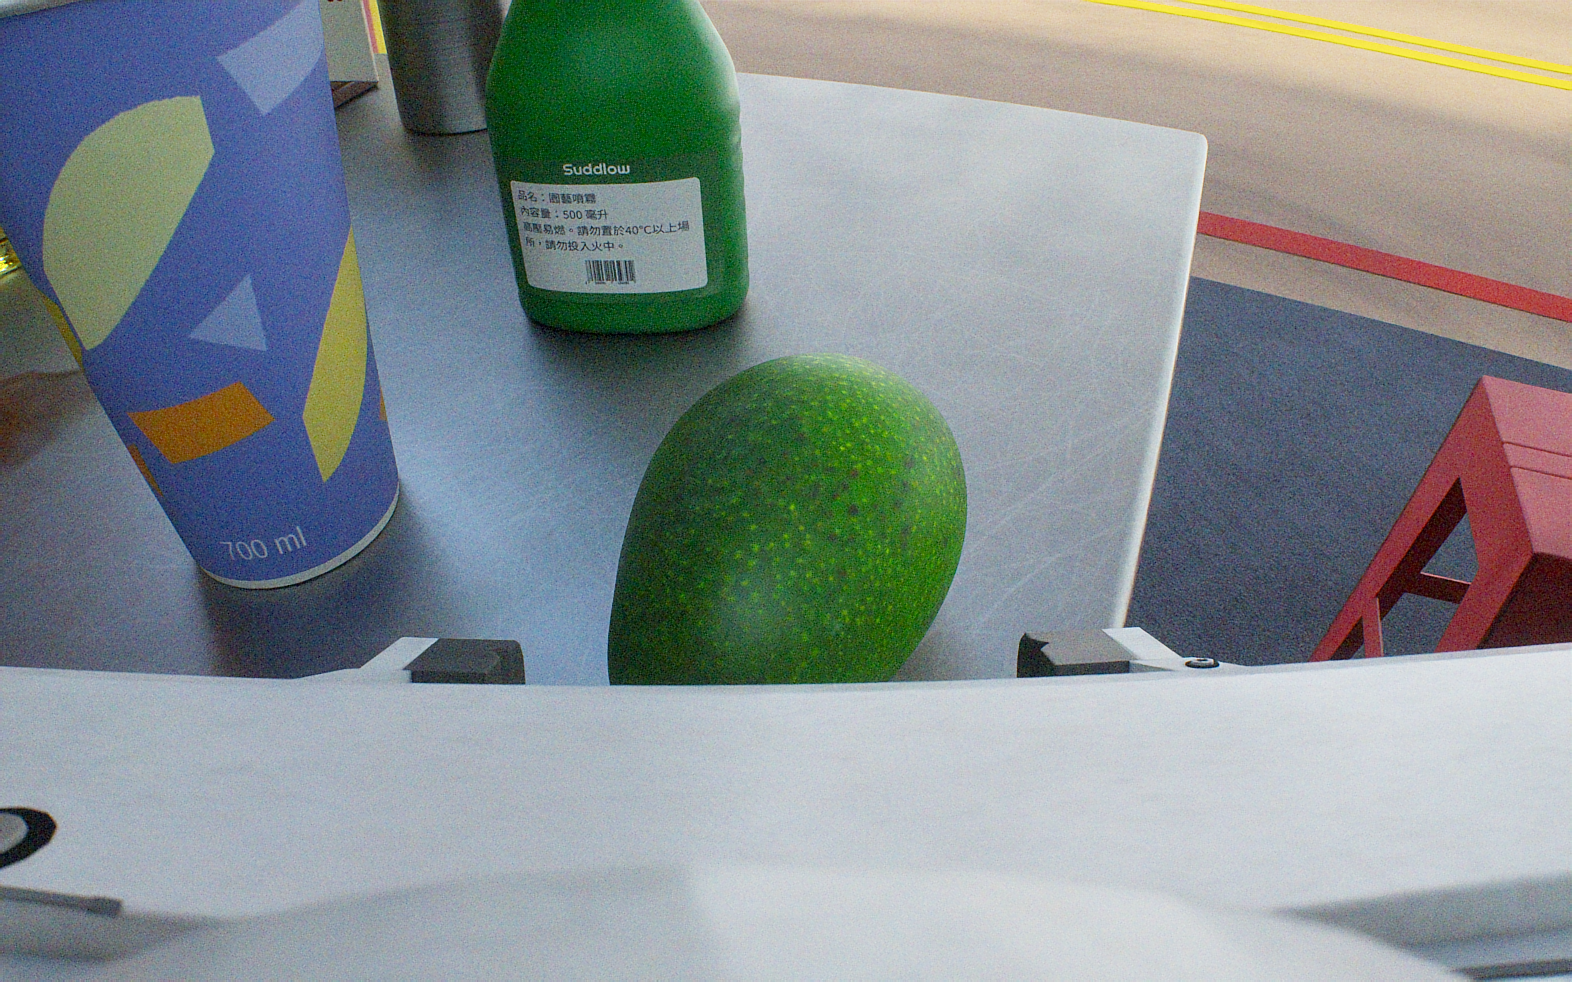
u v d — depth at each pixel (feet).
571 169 1.022
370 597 0.848
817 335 1.137
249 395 0.734
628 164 1.014
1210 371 5.229
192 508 0.790
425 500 0.944
